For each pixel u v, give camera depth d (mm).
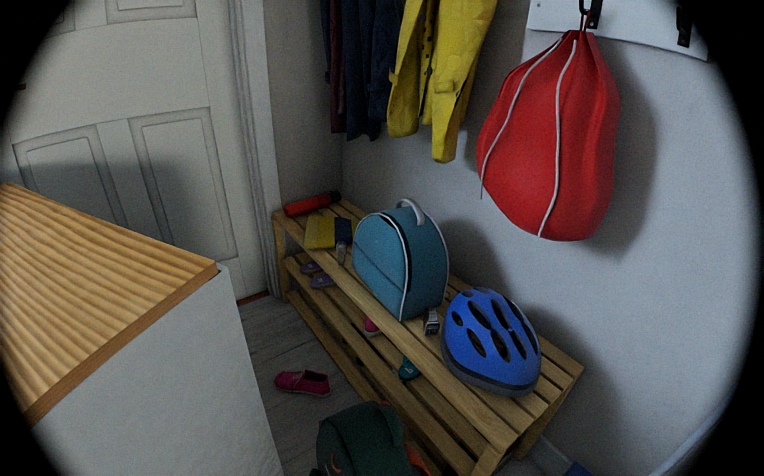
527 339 646
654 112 509
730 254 465
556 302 779
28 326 331
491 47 720
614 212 616
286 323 1416
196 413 488
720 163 446
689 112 464
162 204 1138
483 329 664
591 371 746
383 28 882
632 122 544
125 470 374
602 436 758
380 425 678
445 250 820
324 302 1179
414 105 880
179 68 971
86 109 870
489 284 938
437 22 729
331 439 691
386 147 1135
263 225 1346
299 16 1034
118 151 975
